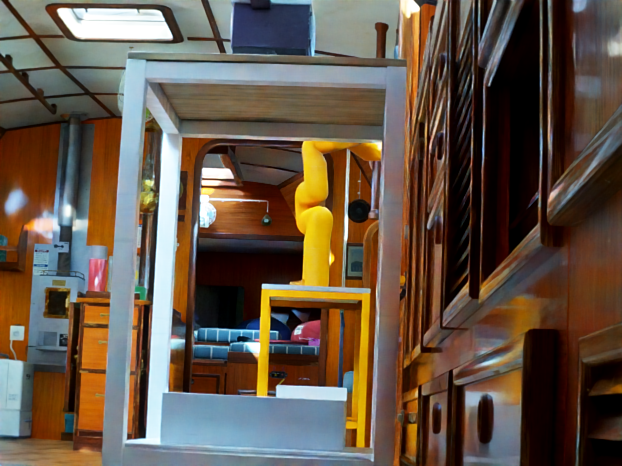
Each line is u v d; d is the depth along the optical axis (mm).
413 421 2494
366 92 2703
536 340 818
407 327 2963
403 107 2478
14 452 5258
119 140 7694
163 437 2483
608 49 603
